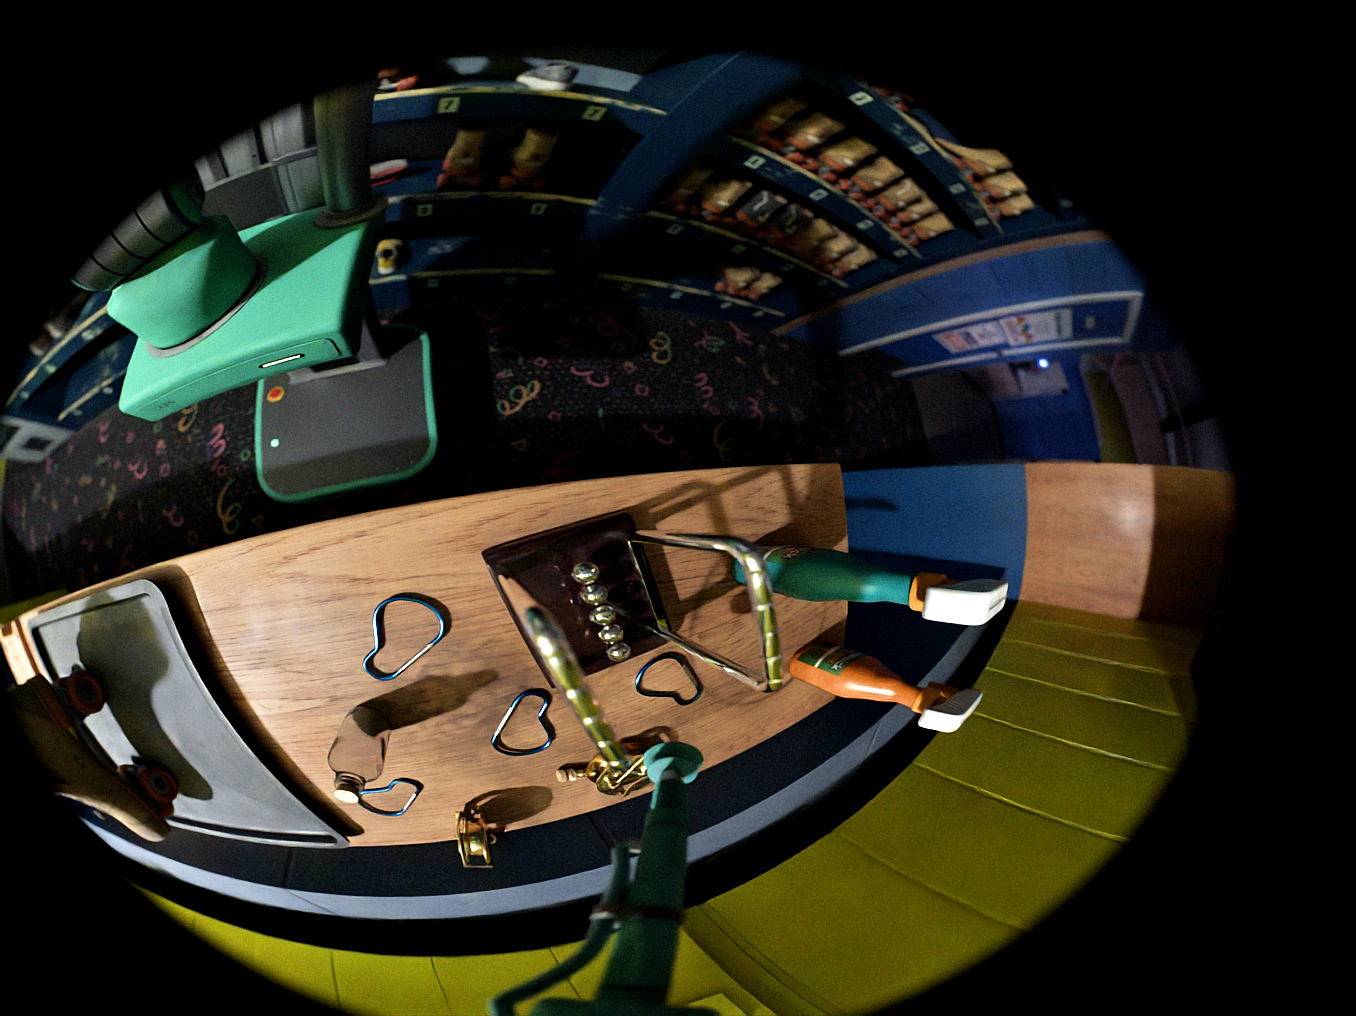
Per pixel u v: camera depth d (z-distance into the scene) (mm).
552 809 285
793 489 345
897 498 1122
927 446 2232
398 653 223
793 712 404
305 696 193
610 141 276
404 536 219
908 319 1024
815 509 363
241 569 170
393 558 217
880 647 562
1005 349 977
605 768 281
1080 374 1665
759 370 1408
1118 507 287
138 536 526
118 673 91
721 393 1336
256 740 169
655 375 1217
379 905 125
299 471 627
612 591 259
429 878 176
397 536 217
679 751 159
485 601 245
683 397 1271
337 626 204
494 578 227
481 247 734
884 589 202
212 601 159
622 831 268
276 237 113
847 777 374
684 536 184
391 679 218
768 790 296
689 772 146
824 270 802
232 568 167
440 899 153
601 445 1175
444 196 350
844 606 410
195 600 151
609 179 387
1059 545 526
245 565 172
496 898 175
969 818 167
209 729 144
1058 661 345
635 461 1227
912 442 2088
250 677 173
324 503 784
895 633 597
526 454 1087
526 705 264
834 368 1638
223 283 92
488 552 230
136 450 467
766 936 114
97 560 391
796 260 737
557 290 959
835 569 230
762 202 466
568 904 211
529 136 196
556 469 1129
